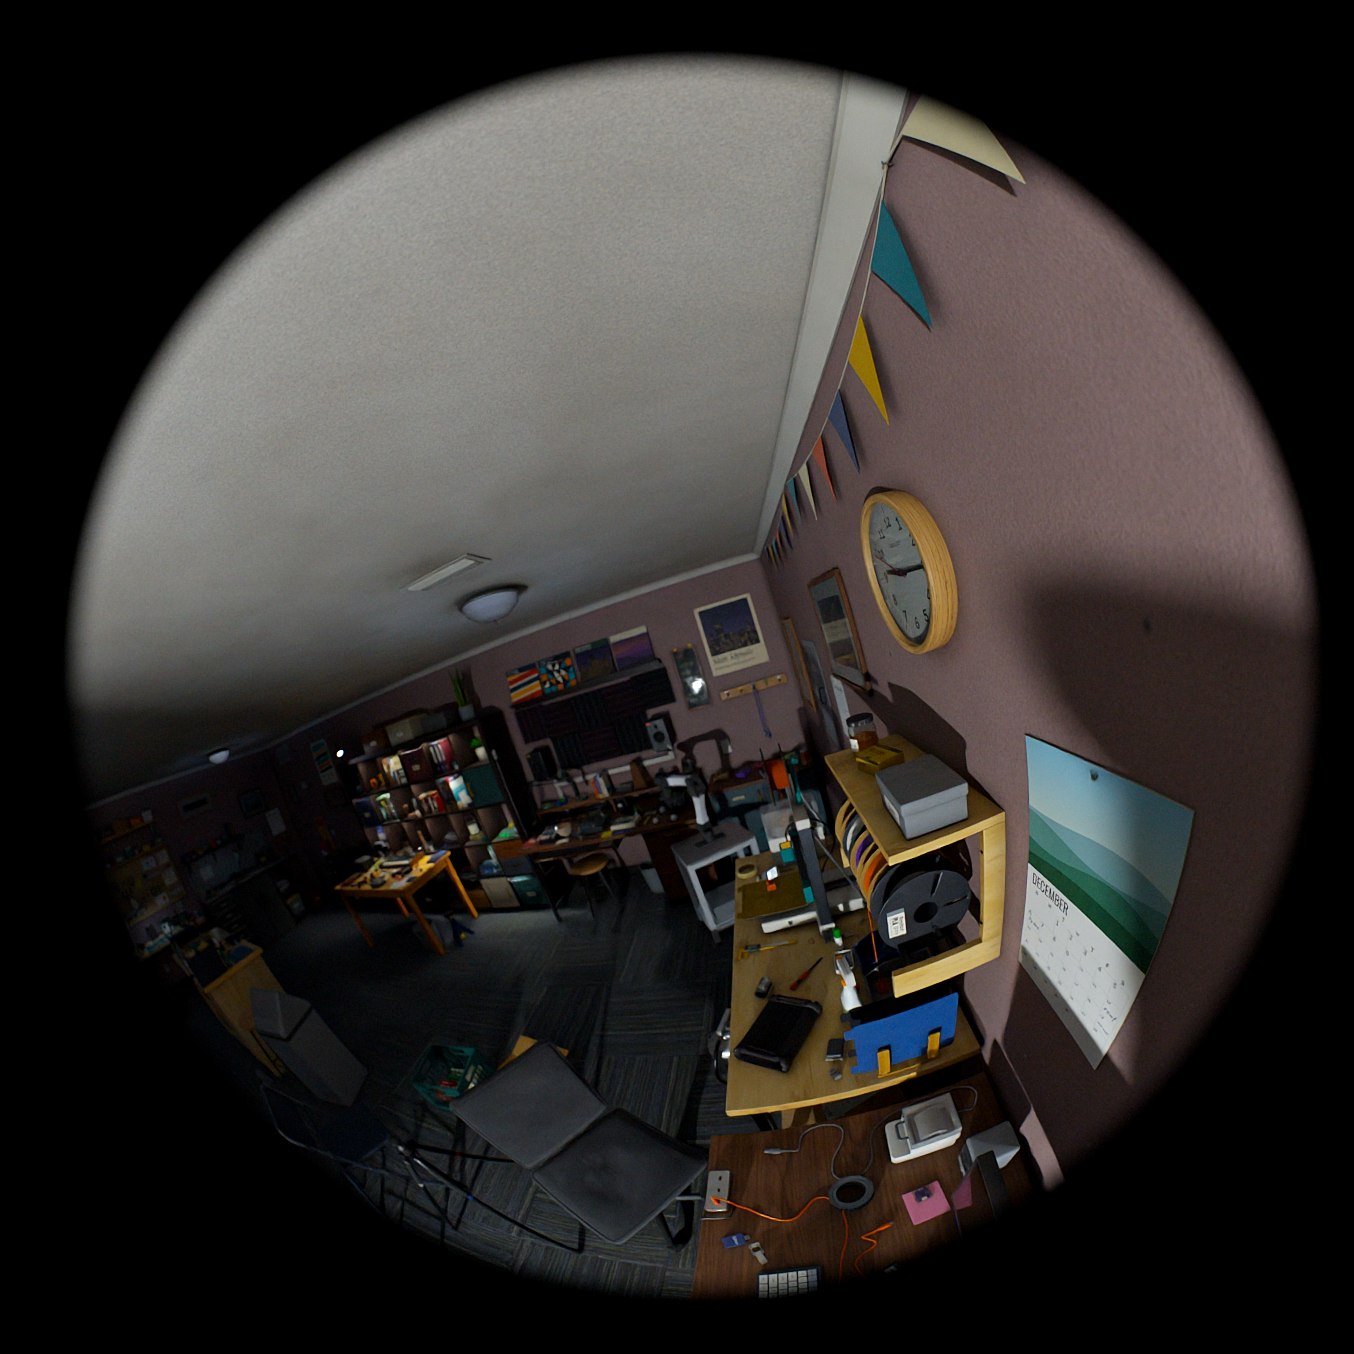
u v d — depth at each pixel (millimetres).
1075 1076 250
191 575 487
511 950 2828
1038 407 263
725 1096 1280
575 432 836
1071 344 179
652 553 2342
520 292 383
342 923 3469
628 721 3564
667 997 2070
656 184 254
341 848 4047
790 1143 579
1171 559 176
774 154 214
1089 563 281
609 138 168
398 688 3812
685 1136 1079
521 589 2144
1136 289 80
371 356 363
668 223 326
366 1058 1456
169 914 1613
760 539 2734
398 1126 962
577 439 870
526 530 1340
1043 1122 272
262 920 2853
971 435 393
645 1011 1979
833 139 177
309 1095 919
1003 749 544
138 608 385
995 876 575
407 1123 1006
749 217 330
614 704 3562
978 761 640
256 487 444
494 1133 671
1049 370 223
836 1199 354
